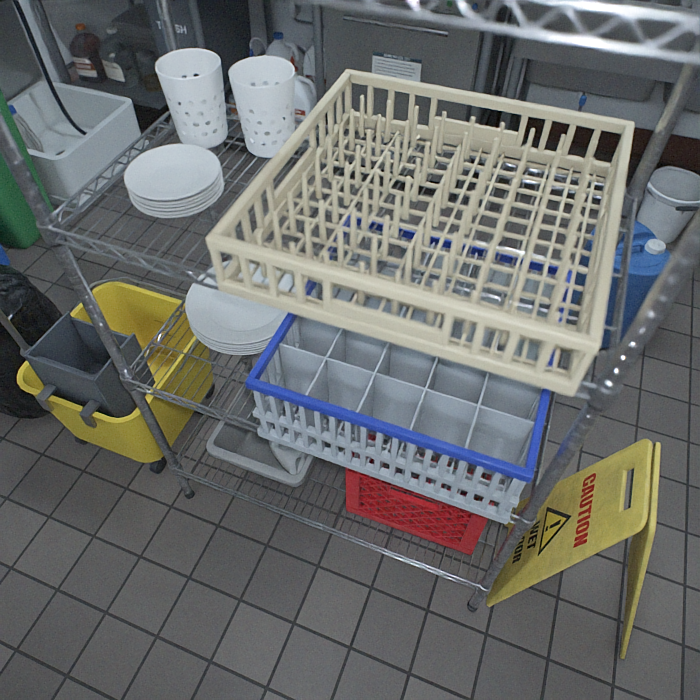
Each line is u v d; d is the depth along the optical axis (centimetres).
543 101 281.3
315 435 104.4
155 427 140.9
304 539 164.7
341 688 141.4
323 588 156.2
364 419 94.2
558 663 144.7
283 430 110.5
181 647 147.2
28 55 273.2
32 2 263.1
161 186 91.2
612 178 90.0
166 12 102.8
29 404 178.4
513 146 101.1
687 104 197.8
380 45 218.9
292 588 156.2
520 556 146.4
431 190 267.9
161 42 259.7
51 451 182.7
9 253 241.4
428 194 266.0
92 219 255.3
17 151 82.0
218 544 163.9
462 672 143.5
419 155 102.4
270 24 295.5
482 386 108.0
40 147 269.1
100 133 255.2
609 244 73.1
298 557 161.5
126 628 150.1
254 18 305.0
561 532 131.8
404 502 133.0
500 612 152.3
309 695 140.5
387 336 75.1
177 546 163.5
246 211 79.9
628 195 95.8
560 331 64.0
